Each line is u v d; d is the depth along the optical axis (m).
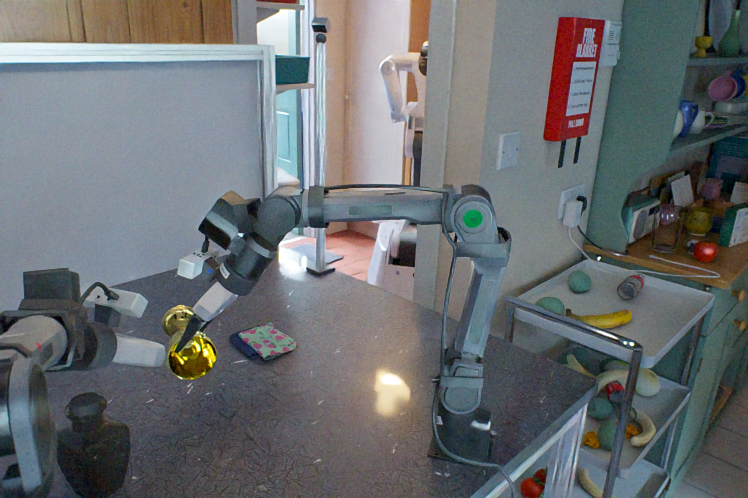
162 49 1.412
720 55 2.041
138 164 1.485
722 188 2.630
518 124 1.431
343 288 1.551
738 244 1.959
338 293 1.521
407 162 4.073
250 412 1.038
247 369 1.168
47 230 1.368
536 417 1.051
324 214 0.832
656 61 1.651
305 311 1.417
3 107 1.239
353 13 4.116
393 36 3.916
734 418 2.509
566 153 1.664
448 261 1.488
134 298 0.760
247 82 1.652
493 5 1.241
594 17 1.574
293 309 1.425
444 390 0.889
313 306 1.444
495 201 1.447
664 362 1.831
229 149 1.666
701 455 2.276
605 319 1.468
